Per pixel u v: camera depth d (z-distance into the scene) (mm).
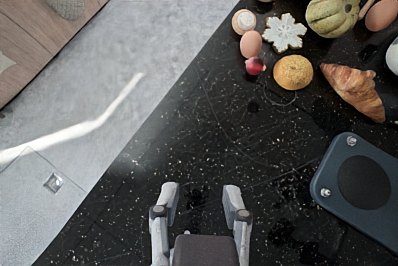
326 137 431
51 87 1396
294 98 450
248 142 424
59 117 1348
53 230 1188
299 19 499
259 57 471
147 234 378
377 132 437
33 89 1390
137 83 1419
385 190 389
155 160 410
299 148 424
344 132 418
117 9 1558
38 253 1161
